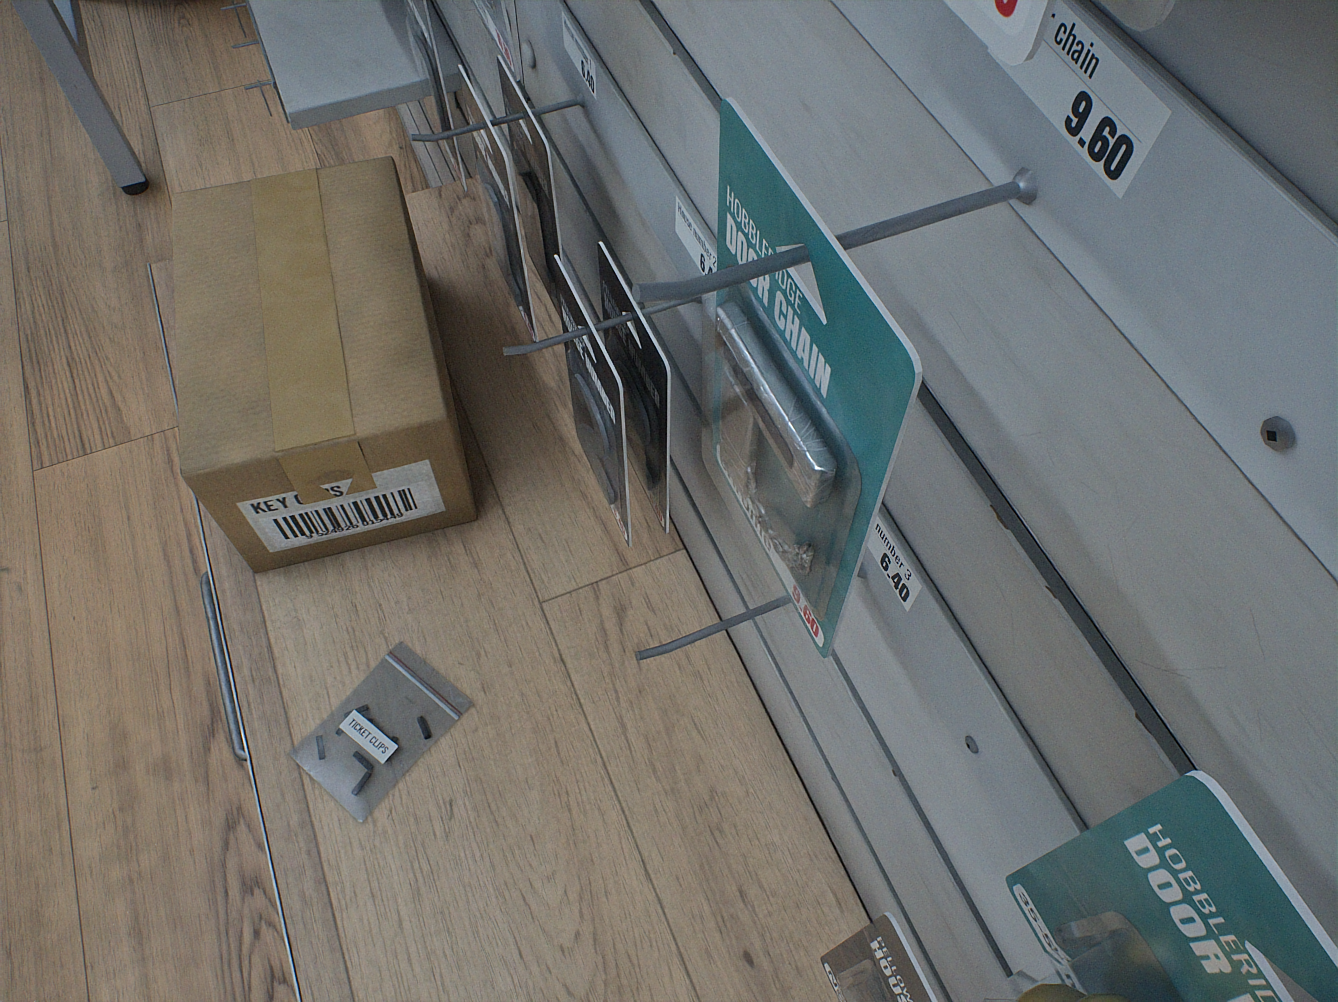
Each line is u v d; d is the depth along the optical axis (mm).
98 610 1144
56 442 1269
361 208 683
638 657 369
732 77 365
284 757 605
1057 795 308
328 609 659
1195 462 211
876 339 194
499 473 722
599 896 568
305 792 594
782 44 321
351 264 654
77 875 988
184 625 1138
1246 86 170
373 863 573
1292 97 163
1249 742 223
